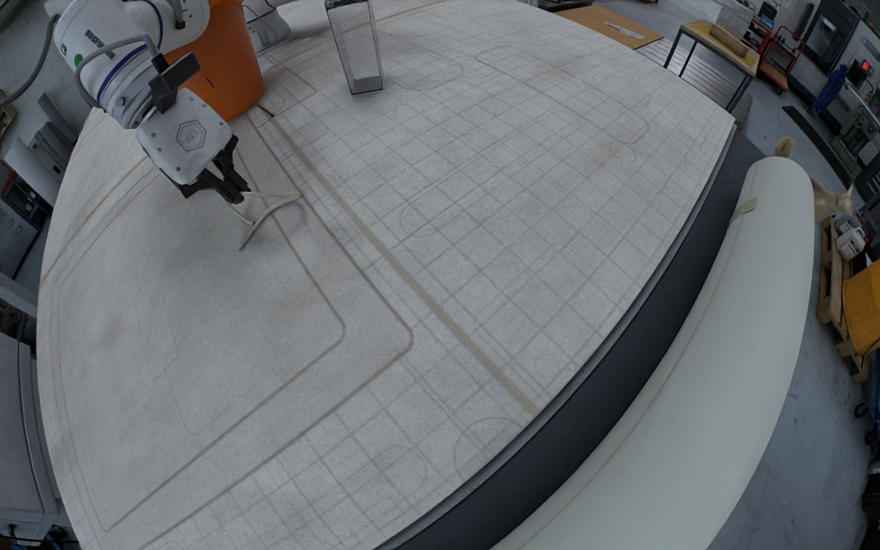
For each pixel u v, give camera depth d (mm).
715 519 132
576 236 404
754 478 742
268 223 429
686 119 545
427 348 342
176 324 354
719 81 1845
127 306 367
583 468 238
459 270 385
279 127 539
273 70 673
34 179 1183
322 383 324
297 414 307
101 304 367
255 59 541
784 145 952
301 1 1041
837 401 770
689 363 239
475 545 264
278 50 744
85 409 270
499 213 423
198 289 380
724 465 153
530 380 322
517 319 355
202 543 212
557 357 332
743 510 680
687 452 175
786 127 1988
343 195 446
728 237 342
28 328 1070
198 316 361
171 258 408
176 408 298
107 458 239
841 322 874
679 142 504
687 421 194
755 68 887
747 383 184
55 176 1603
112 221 464
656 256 387
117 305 367
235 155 511
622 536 151
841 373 840
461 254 395
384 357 338
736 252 298
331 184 457
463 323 355
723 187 496
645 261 384
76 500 171
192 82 436
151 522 208
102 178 556
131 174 535
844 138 1858
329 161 482
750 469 148
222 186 331
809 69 2096
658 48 2013
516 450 309
